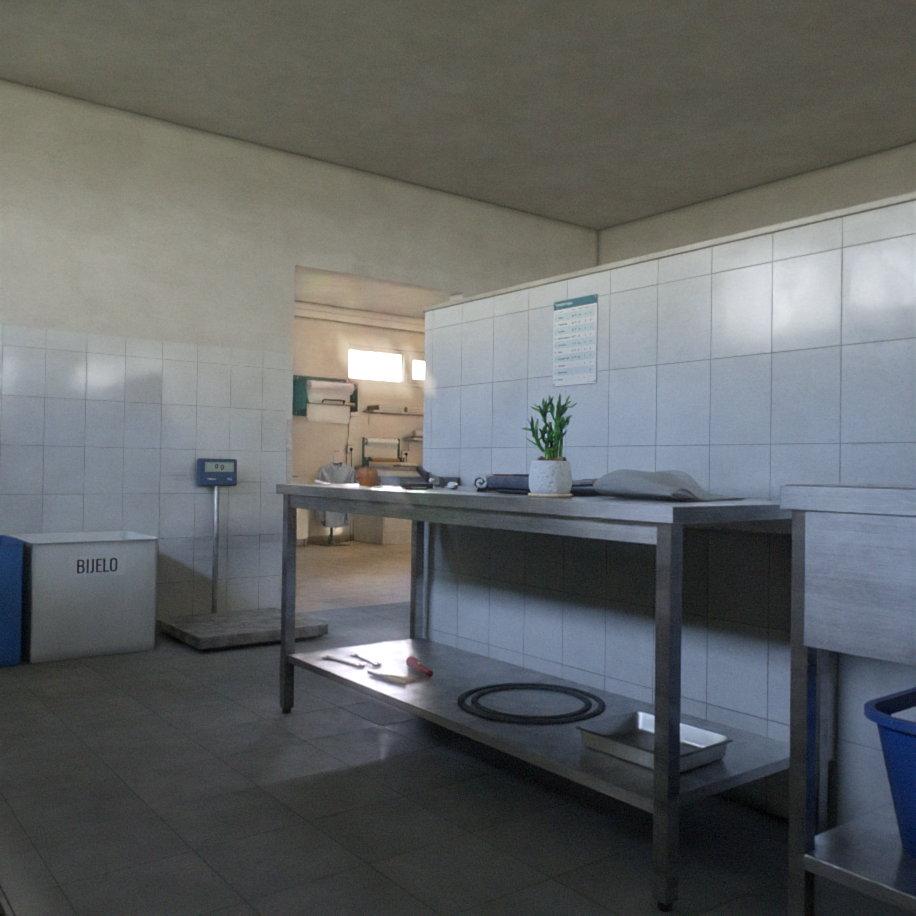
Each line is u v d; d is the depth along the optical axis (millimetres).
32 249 4478
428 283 5987
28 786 2479
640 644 2741
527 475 2966
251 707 3319
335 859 2051
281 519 5321
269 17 3737
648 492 2073
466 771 2658
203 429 5025
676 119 4753
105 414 4696
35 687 3561
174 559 4923
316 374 10423
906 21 3686
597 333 2914
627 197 6129
